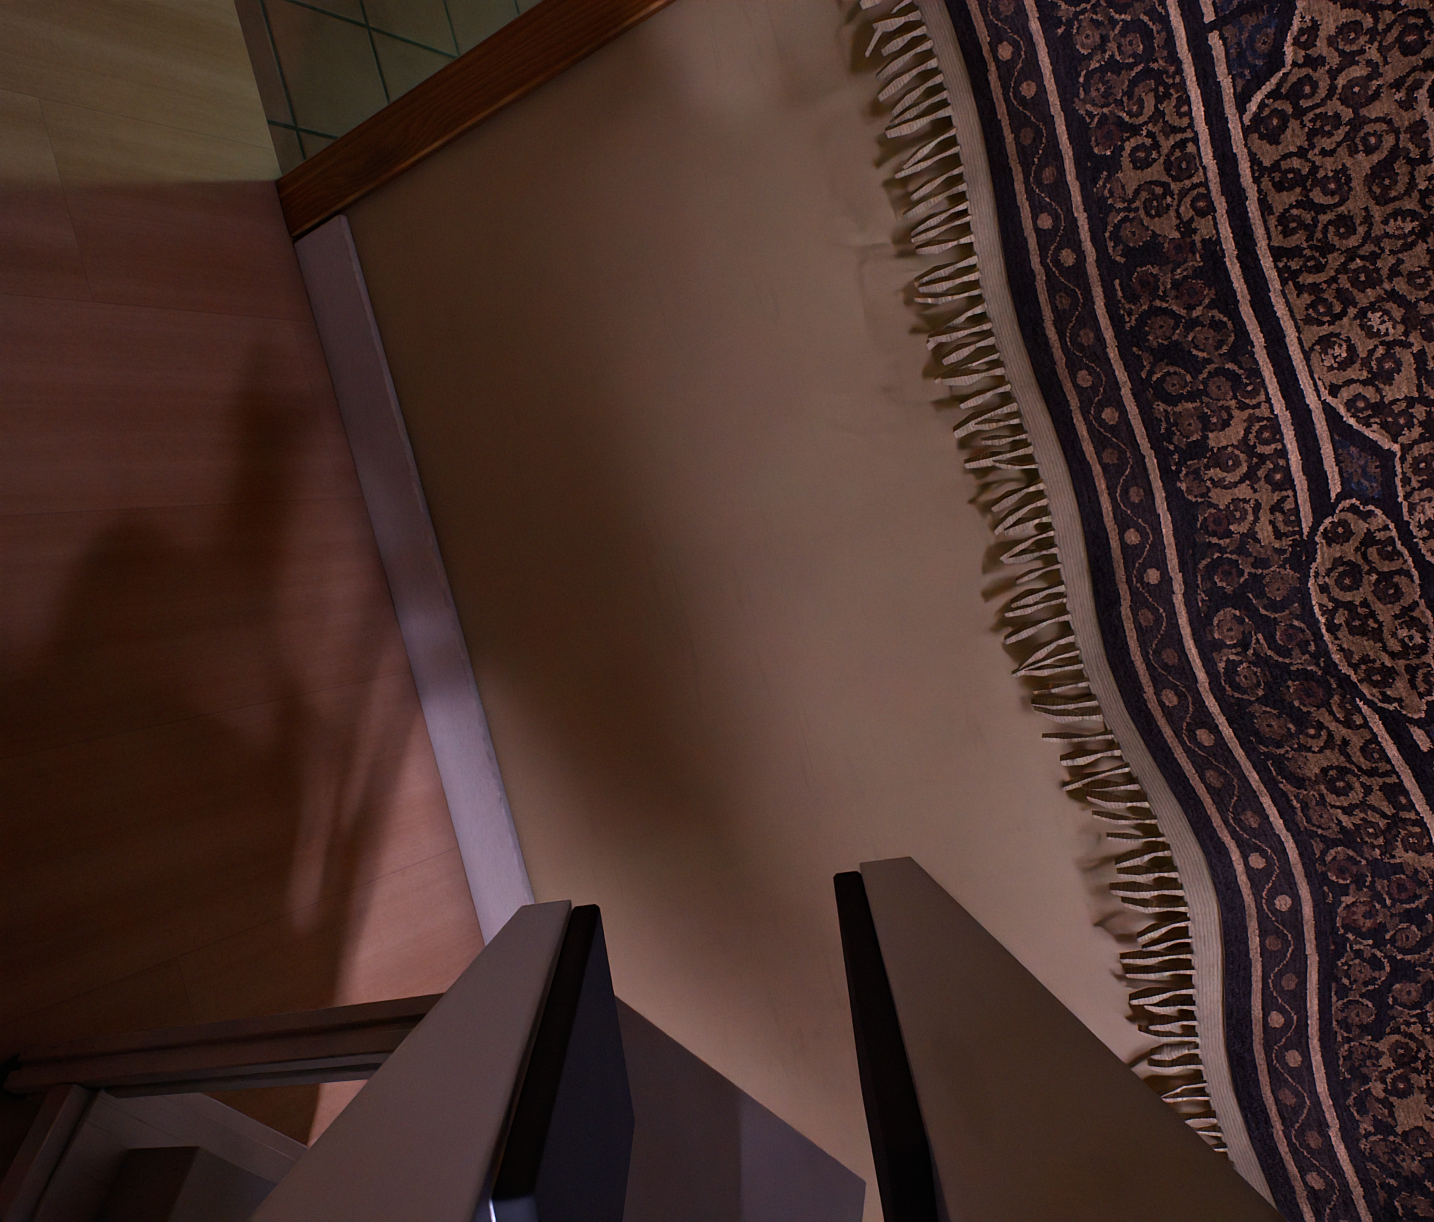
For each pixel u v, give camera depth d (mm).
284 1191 62
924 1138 61
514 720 1649
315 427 1688
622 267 1478
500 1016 77
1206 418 1120
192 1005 1362
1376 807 1069
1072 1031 66
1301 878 1105
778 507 1407
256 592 1551
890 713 1365
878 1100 65
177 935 1367
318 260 1714
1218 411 1115
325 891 1528
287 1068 965
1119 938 1264
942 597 1318
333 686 1609
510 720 1653
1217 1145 1213
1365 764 1075
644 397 1483
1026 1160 57
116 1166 1110
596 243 1493
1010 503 1221
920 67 1202
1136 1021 1266
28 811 1274
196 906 1392
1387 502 1065
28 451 1365
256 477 1593
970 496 1290
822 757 1416
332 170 1675
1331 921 1102
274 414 1639
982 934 78
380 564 1720
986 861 1328
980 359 1228
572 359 1531
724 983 1523
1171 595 1167
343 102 1884
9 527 1328
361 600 1679
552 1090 70
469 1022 77
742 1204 897
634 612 1528
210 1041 1031
